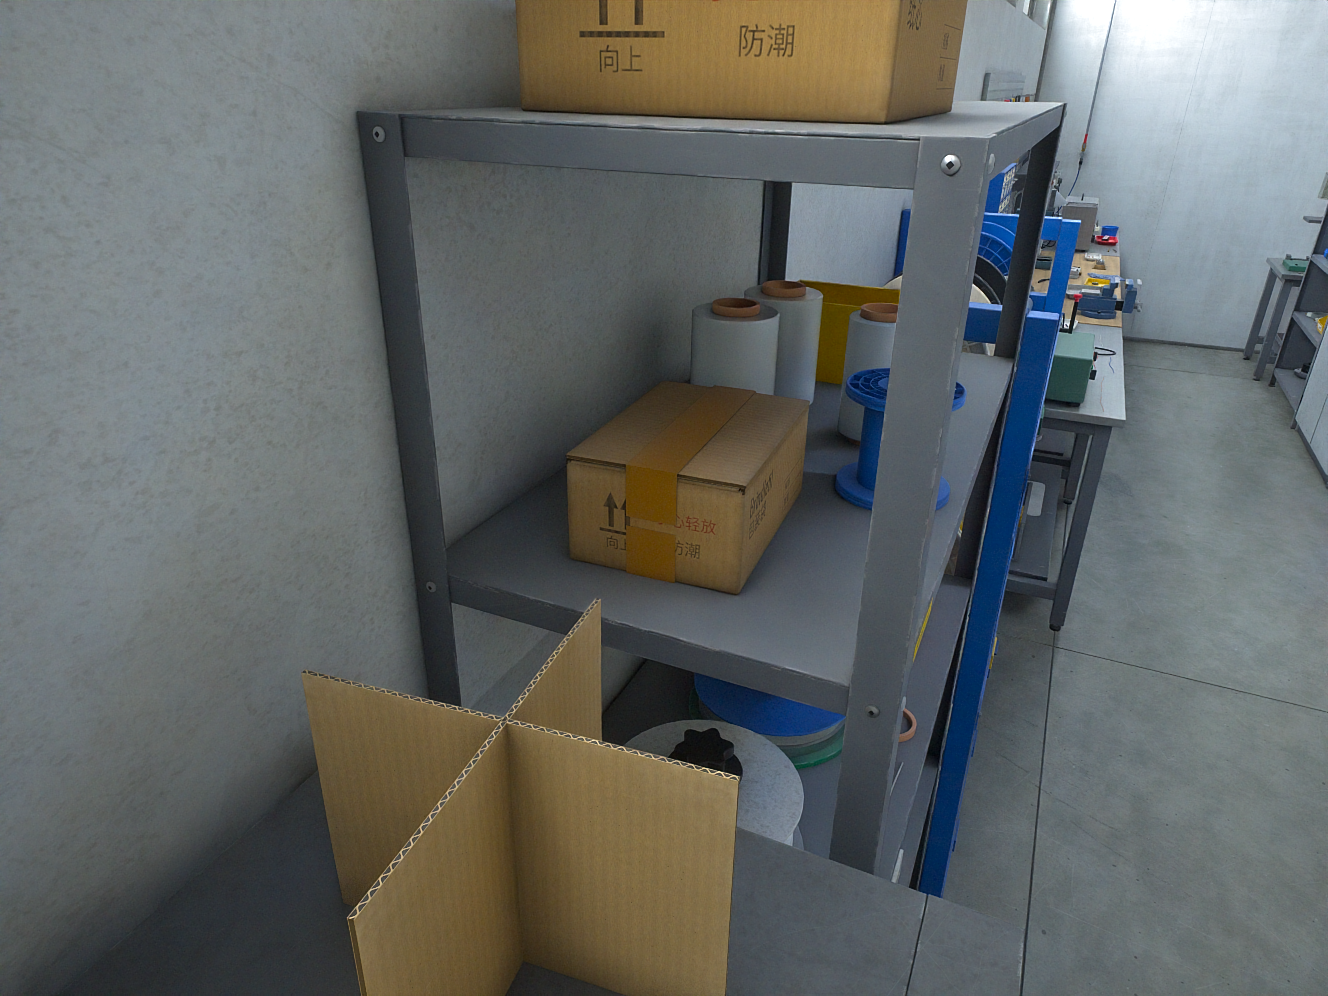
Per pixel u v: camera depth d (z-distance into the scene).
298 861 0.628
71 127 0.483
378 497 0.762
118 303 0.524
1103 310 4.082
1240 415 5.436
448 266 0.790
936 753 1.848
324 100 0.632
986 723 2.787
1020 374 1.542
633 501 0.786
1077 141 6.638
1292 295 6.459
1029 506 3.774
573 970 0.547
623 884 0.502
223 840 0.678
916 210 0.523
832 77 0.616
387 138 0.656
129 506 0.554
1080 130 6.604
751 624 0.747
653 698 1.330
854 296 1.431
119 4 0.494
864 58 0.603
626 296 1.120
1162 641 3.219
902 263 2.762
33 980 0.559
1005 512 1.646
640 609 0.765
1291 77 6.009
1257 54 6.035
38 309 0.484
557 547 0.863
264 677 0.683
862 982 0.552
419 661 0.863
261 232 0.604
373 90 0.672
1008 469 1.614
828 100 0.623
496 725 0.484
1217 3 6.021
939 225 0.521
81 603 0.538
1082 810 2.465
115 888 0.599
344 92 0.647
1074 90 6.527
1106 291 4.048
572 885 0.516
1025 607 3.408
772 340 1.068
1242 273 6.531
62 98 0.476
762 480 0.796
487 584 0.798
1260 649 3.187
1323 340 4.972
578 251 0.991
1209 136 6.306
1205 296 6.678
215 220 0.571
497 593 0.795
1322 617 3.388
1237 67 6.103
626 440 0.828
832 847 0.739
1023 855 2.318
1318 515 4.189
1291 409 5.550
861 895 0.610
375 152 0.665
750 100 0.645
